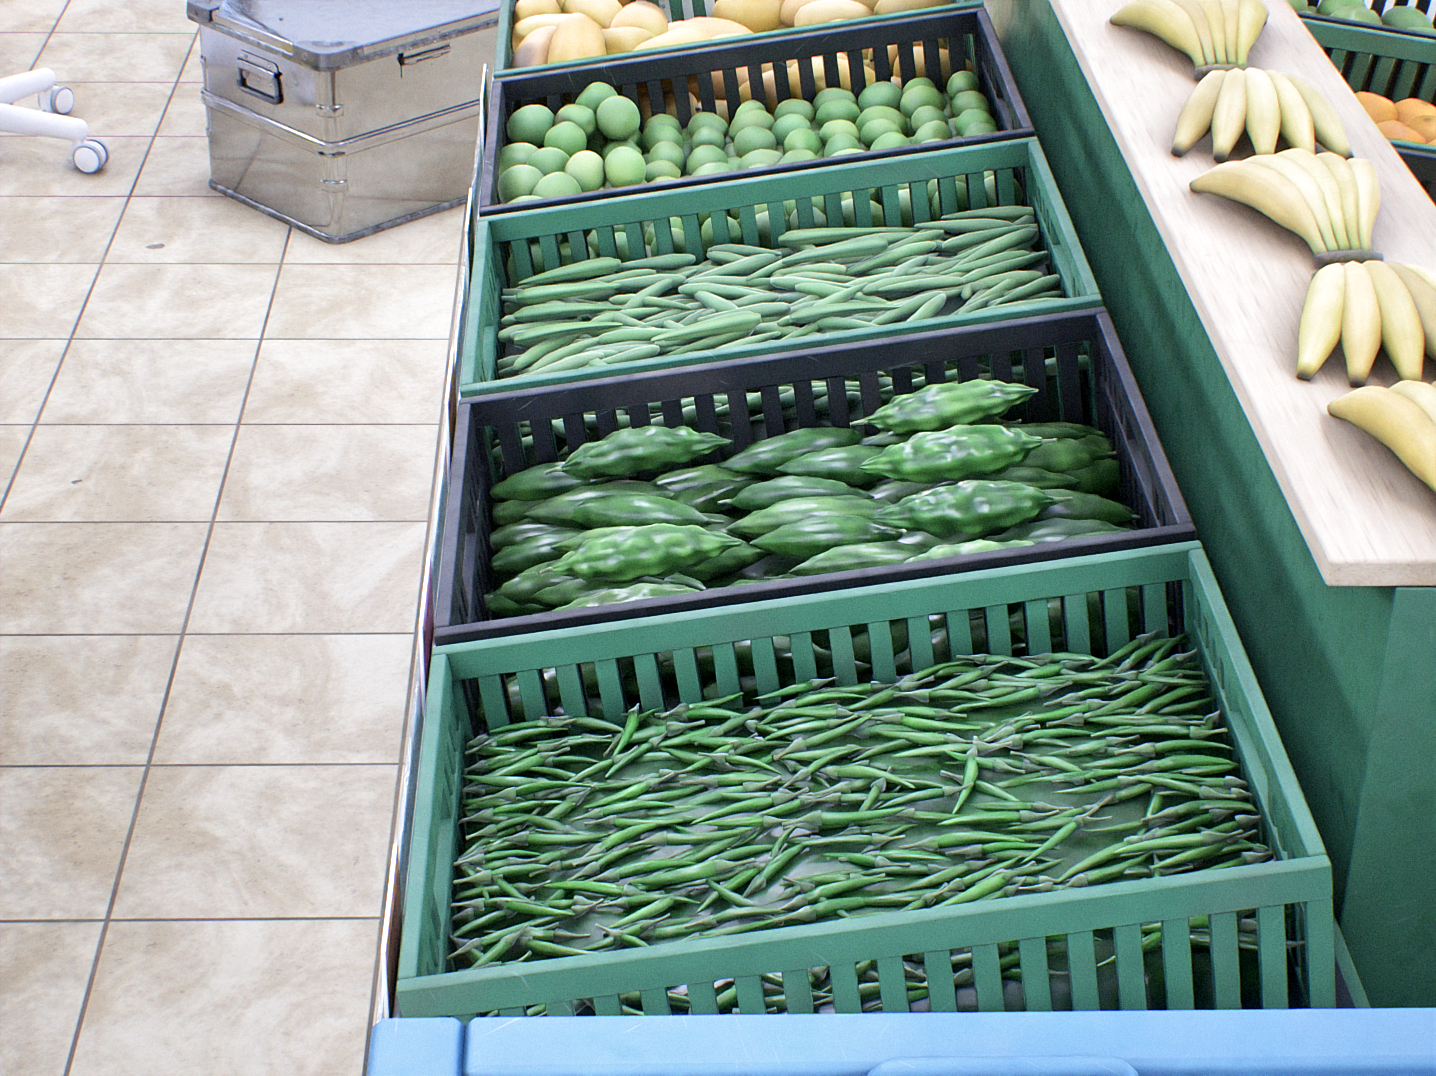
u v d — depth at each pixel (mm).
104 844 3056
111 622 3487
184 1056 2736
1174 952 1582
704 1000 1587
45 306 4357
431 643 2193
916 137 2839
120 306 4362
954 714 1857
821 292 2512
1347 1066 1456
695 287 2547
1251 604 2042
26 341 4238
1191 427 2250
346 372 4159
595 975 1572
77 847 3050
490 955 1691
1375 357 1920
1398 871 1779
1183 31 2457
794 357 2248
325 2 4666
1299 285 2031
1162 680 1854
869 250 2554
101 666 3392
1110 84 2425
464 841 1871
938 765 1820
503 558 2199
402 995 1574
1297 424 1823
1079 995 1596
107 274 4475
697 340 2469
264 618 3503
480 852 1796
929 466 2126
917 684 1899
